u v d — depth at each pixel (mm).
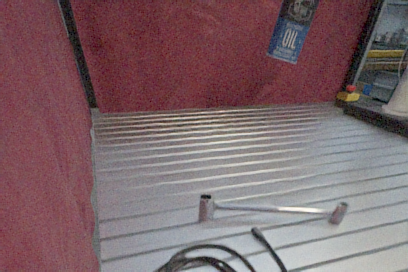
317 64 1095
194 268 406
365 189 599
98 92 916
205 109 1057
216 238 454
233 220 488
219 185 587
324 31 1018
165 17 830
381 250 459
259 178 620
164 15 826
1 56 200
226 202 545
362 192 588
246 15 902
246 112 1045
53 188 260
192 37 894
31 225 178
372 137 869
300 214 483
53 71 422
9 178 166
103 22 793
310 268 419
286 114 1043
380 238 465
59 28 661
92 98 897
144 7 800
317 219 511
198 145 763
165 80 949
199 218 482
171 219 484
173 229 462
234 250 415
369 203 553
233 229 468
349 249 439
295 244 451
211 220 483
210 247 430
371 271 402
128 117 942
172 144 762
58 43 575
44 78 336
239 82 1048
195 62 946
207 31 890
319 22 991
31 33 351
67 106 469
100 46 831
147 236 445
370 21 1018
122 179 593
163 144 759
